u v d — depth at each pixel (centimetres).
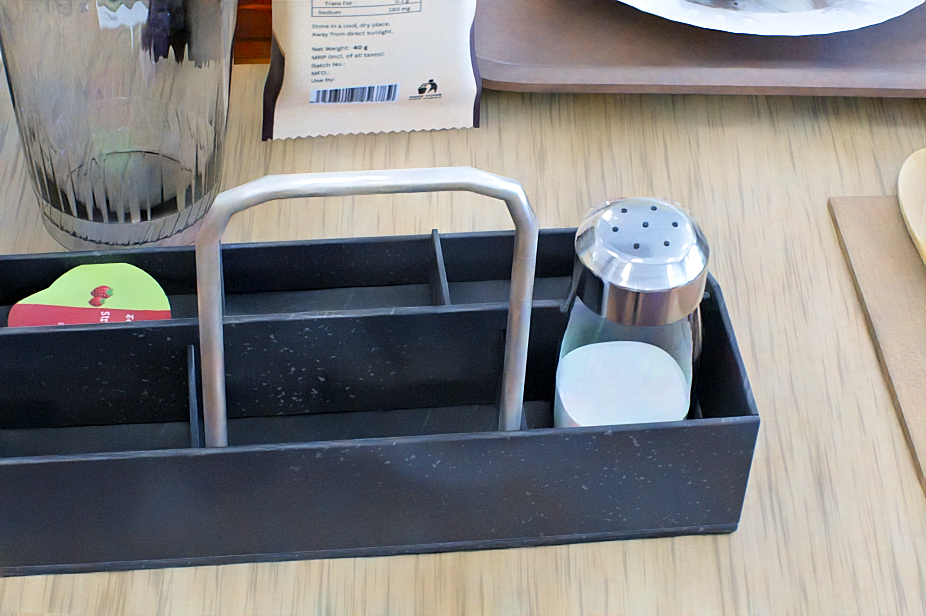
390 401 64.8
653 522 61.8
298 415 64.7
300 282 68.4
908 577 61.7
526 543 61.7
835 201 73.3
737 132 76.4
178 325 61.6
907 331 68.7
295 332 62.3
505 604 60.3
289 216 71.9
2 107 75.5
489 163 74.4
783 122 77.0
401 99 73.4
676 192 73.8
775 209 73.4
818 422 66.1
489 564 61.3
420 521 60.4
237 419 64.4
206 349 55.2
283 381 63.6
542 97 77.3
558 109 76.9
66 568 60.0
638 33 80.0
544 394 65.4
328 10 69.3
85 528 58.9
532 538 61.6
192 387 60.8
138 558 60.0
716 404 63.5
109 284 66.2
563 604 60.4
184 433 63.9
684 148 75.6
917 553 62.3
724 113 77.2
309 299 68.4
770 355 68.2
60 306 65.2
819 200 73.9
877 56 79.8
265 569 60.8
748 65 78.3
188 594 59.9
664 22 80.6
